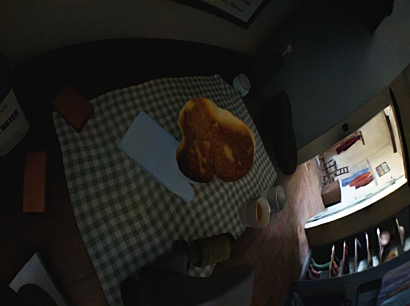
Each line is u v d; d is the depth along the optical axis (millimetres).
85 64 254
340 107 437
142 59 354
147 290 93
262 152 535
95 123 261
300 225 2175
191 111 252
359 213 1389
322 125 516
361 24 262
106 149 259
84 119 233
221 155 264
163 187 300
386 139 2267
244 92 570
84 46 221
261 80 585
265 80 580
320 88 487
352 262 1355
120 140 281
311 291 1284
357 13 233
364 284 735
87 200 211
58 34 176
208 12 349
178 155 292
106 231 214
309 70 503
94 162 239
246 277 122
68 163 208
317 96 506
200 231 309
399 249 521
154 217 270
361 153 3115
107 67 303
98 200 222
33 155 157
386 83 244
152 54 360
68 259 160
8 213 103
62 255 155
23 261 99
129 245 224
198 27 402
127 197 255
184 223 297
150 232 255
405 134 661
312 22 426
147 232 252
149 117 320
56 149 201
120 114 298
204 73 508
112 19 242
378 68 259
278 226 1826
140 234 243
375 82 287
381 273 564
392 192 897
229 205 374
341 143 3491
